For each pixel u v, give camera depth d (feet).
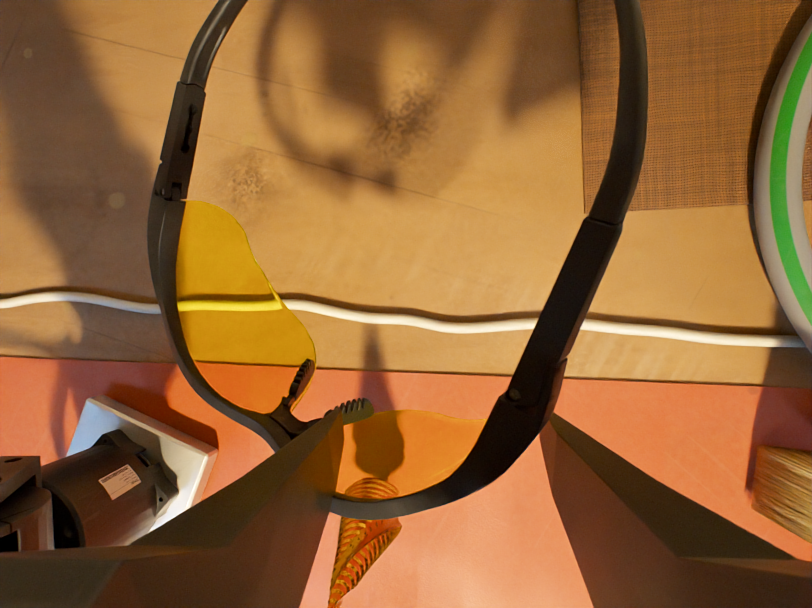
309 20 0.847
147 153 0.894
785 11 0.726
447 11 0.811
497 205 0.799
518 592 0.791
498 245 0.799
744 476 0.740
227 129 0.870
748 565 0.176
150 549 0.207
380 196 0.829
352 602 0.833
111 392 0.901
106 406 0.859
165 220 0.487
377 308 0.830
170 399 0.883
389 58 0.826
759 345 0.727
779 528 0.733
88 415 0.859
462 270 0.808
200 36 0.437
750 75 0.733
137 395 0.893
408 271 0.822
